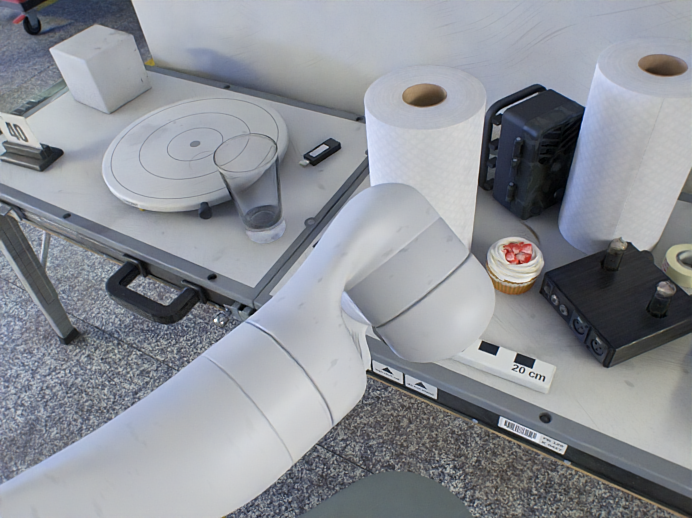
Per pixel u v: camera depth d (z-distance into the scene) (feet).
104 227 2.799
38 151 3.144
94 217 2.861
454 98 1.902
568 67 2.587
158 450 0.778
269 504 3.959
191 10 3.556
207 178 2.803
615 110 1.915
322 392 0.859
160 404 0.819
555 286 2.113
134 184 2.829
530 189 2.397
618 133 1.952
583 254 2.374
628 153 1.975
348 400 0.901
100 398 4.685
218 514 0.823
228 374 0.834
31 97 8.301
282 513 3.909
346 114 3.263
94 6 10.411
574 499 3.780
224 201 2.732
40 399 4.737
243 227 2.699
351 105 3.413
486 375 2.036
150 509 0.777
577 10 2.402
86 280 5.632
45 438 4.485
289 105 3.391
